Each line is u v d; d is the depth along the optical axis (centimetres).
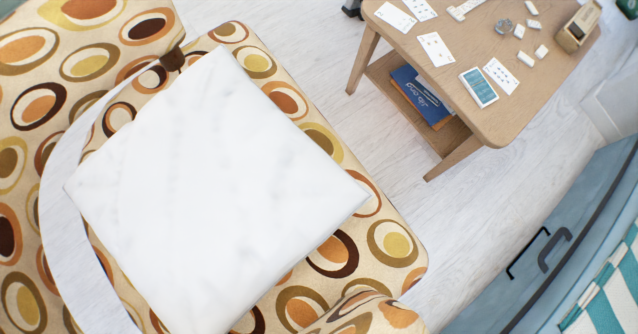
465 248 98.7
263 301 51.2
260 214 43.4
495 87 65.5
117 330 84.6
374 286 53.7
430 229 99.4
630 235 57.7
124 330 84.8
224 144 45.2
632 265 55.2
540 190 105.7
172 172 43.9
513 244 100.0
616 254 56.4
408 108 92.9
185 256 41.3
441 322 92.5
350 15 113.3
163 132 44.8
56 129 45.8
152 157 43.9
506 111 64.2
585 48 72.6
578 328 51.2
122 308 86.5
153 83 59.9
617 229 59.8
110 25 39.4
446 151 90.4
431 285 95.2
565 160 109.8
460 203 102.2
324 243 54.2
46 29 32.2
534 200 104.5
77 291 86.1
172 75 60.4
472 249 98.7
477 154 107.0
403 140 106.1
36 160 44.1
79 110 47.9
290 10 116.3
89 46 39.7
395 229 56.6
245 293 43.1
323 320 39.1
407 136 106.5
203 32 111.6
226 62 51.3
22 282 34.4
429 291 94.7
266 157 44.9
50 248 88.4
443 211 101.1
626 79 91.5
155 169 43.5
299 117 60.1
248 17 114.4
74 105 46.2
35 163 44.0
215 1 115.7
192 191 43.2
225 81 48.7
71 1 32.4
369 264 54.3
